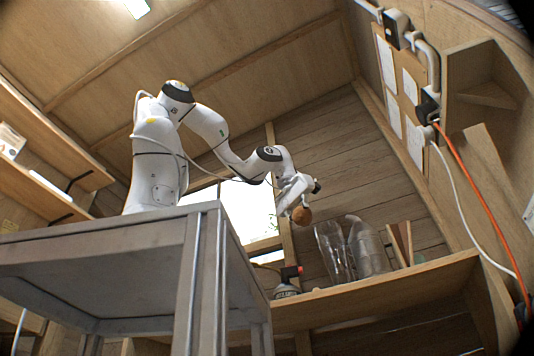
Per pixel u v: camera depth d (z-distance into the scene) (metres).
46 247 0.327
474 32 0.400
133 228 0.319
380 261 0.733
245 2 1.287
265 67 1.541
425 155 0.900
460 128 0.487
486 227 0.610
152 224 0.317
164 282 0.457
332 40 1.477
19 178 1.067
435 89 0.608
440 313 0.765
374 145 1.284
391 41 0.701
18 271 0.336
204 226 0.306
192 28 1.340
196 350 0.219
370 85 1.483
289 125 1.674
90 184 1.545
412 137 0.961
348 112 1.509
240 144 1.783
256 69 1.542
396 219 1.017
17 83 1.347
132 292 0.488
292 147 1.535
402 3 0.618
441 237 0.899
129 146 1.787
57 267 0.326
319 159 1.387
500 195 0.504
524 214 0.431
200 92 1.594
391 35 0.682
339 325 0.882
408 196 1.051
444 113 0.467
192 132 1.781
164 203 0.569
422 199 1.006
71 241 0.325
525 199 0.417
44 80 1.389
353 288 0.635
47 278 0.440
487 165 0.522
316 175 1.331
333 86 1.683
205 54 1.444
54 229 0.343
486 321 0.583
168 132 0.623
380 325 0.825
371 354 0.785
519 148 0.395
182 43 1.385
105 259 0.312
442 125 0.495
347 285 0.645
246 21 1.353
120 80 1.471
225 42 1.414
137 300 0.520
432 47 0.571
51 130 1.250
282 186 1.025
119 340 1.233
